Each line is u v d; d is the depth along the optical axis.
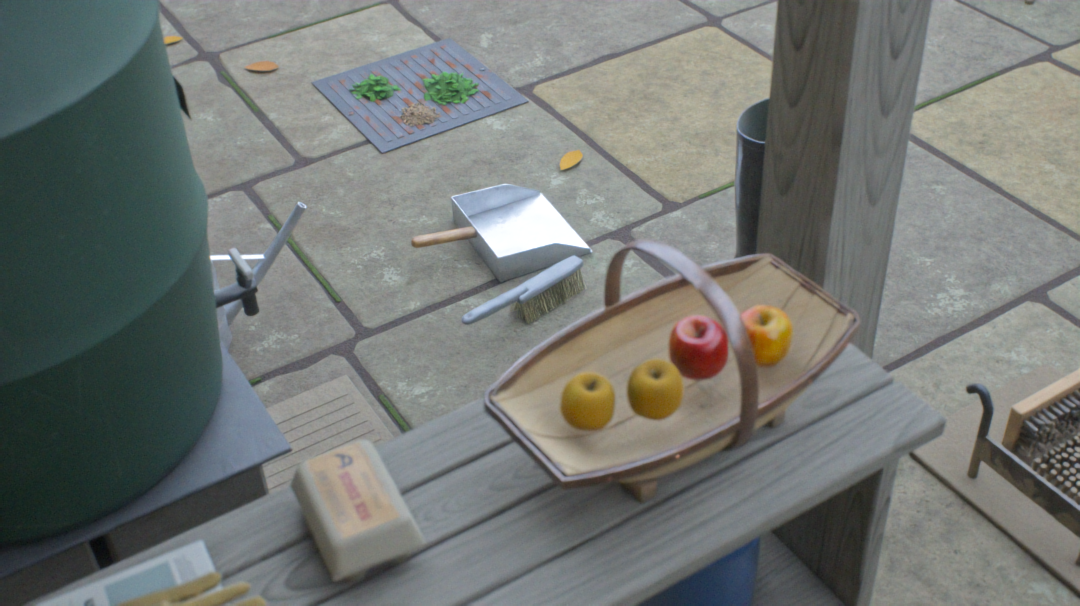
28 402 1.392
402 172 2.753
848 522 1.614
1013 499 1.958
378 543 1.306
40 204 1.279
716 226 2.557
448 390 2.216
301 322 2.375
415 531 1.323
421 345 2.311
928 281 2.395
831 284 1.636
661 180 2.690
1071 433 2.060
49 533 1.542
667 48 3.134
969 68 3.000
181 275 1.490
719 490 1.416
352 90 3.022
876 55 1.442
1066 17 3.175
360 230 2.594
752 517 1.384
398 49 3.184
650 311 1.540
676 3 3.318
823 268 1.611
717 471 1.442
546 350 1.451
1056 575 1.855
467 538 1.377
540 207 2.627
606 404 1.378
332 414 2.162
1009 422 1.971
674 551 1.352
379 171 2.760
